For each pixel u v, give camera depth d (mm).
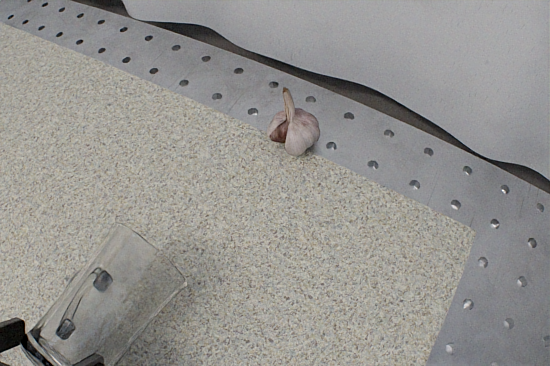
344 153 503
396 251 441
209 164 500
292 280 430
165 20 630
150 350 397
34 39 635
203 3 582
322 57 542
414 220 458
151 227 462
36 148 521
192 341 401
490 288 416
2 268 439
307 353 393
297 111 488
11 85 583
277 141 503
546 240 438
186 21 625
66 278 434
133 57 595
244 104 543
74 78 580
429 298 414
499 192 472
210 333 405
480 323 398
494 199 468
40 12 674
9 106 562
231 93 553
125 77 575
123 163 504
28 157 514
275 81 562
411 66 484
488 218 456
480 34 390
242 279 432
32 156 515
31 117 548
